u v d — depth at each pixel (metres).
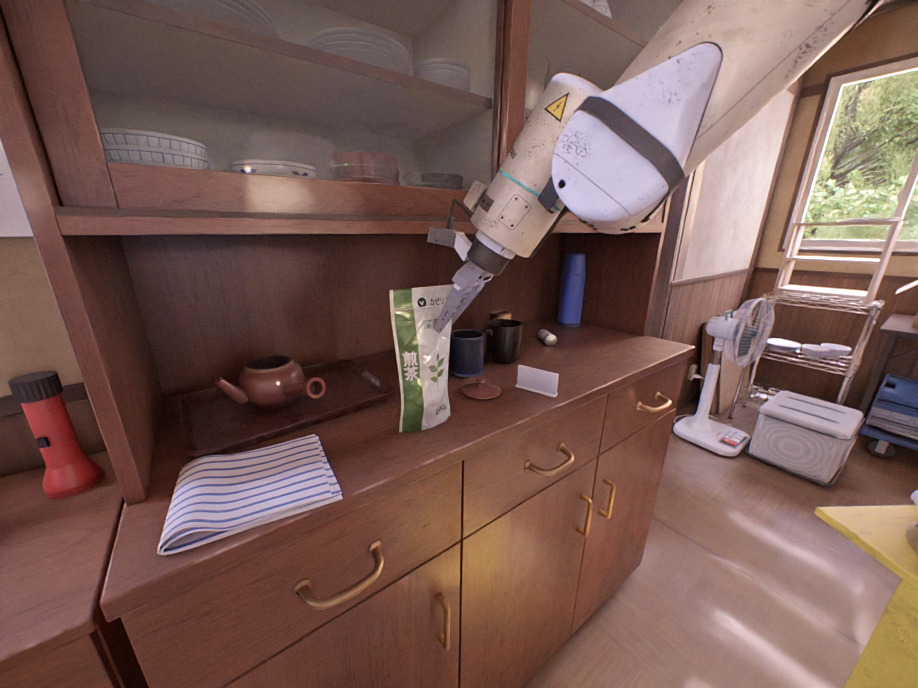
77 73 0.332
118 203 0.370
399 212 0.554
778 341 2.221
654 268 1.034
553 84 0.387
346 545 0.467
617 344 1.020
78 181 0.350
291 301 0.793
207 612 0.380
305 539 0.428
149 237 0.627
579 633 1.102
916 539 0.411
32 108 0.329
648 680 0.986
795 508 1.597
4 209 0.530
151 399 0.580
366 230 0.505
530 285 1.243
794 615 1.152
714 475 1.814
